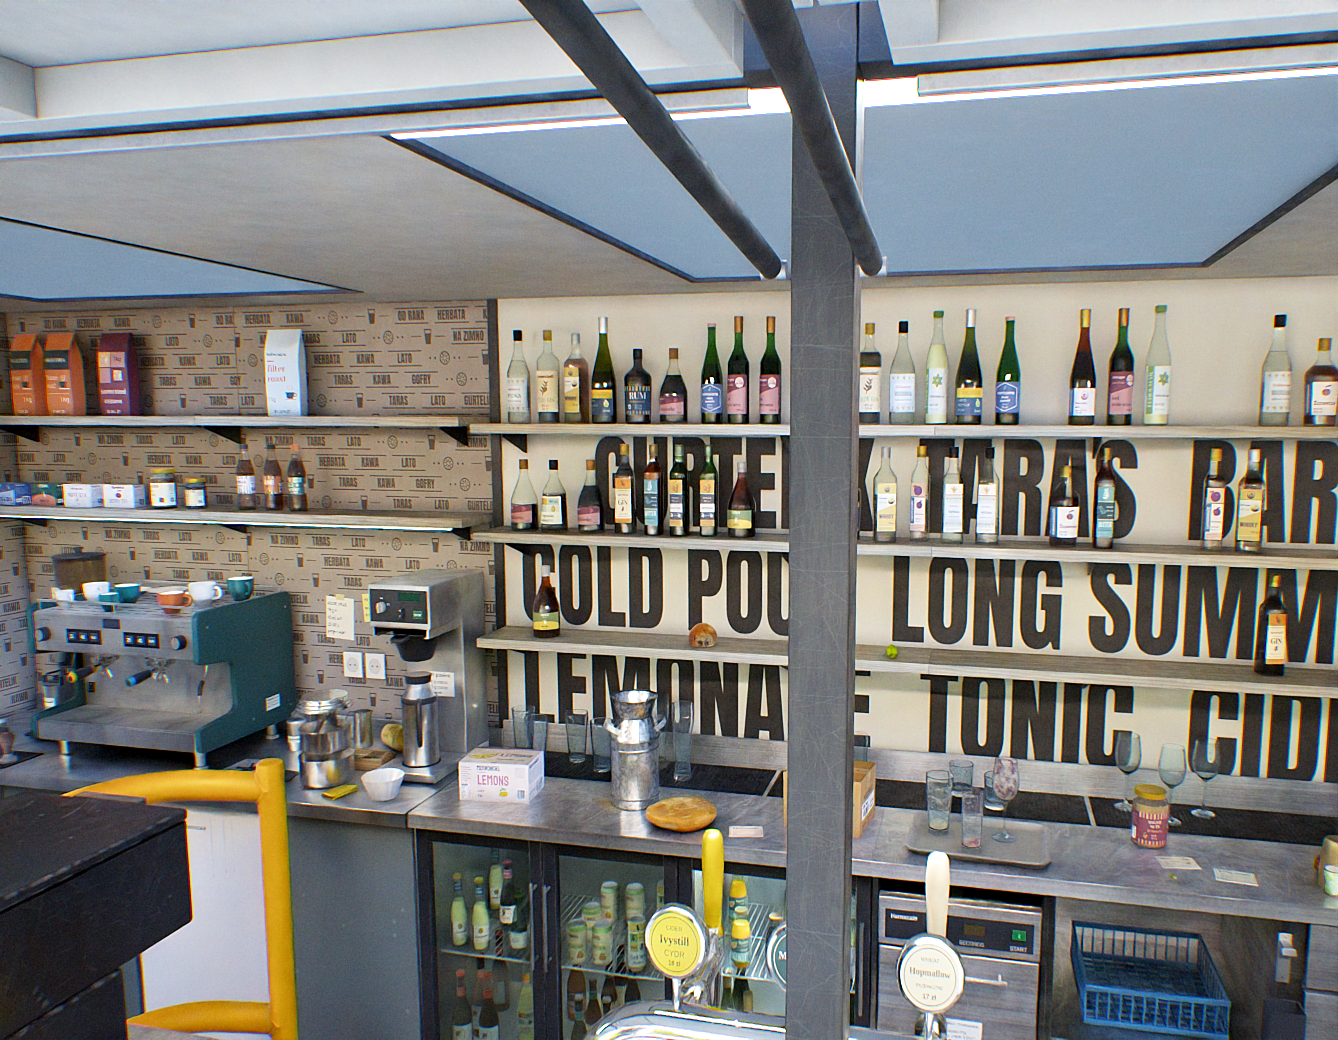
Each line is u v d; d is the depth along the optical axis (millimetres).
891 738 3566
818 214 932
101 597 3668
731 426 3321
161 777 3091
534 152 1712
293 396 3777
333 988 3451
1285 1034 2667
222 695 3782
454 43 912
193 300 3784
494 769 3340
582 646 3540
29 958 1526
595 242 2525
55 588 4344
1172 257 2797
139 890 1725
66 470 4258
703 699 3714
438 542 3890
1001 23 804
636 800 3272
